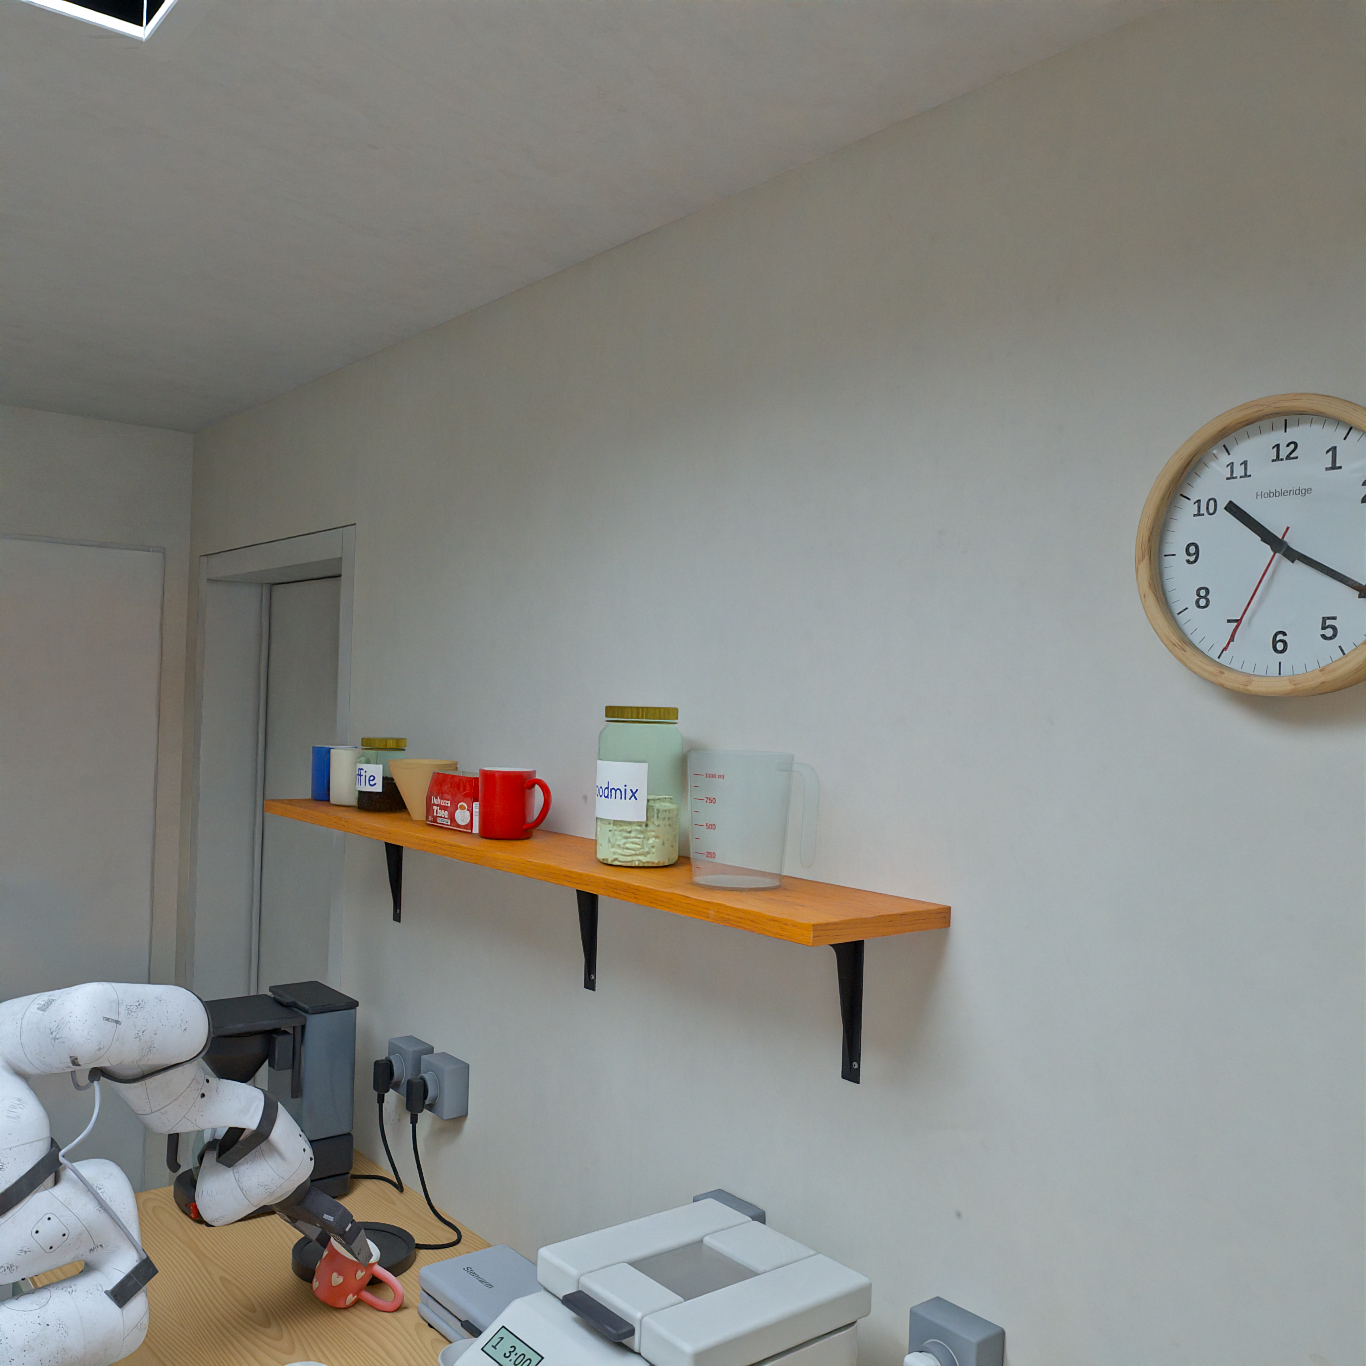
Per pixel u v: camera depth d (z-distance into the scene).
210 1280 1.801
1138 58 1.142
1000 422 1.250
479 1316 1.584
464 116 1.385
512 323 1.990
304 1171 1.517
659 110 1.357
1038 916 1.198
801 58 1.237
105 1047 1.269
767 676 1.504
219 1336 1.647
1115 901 1.135
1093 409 1.168
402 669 2.250
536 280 1.934
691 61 1.250
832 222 1.442
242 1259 1.871
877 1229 1.342
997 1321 1.219
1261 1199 1.022
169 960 3.182
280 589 3.129
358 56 1.259
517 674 1.945
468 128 1.415
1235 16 1.070
